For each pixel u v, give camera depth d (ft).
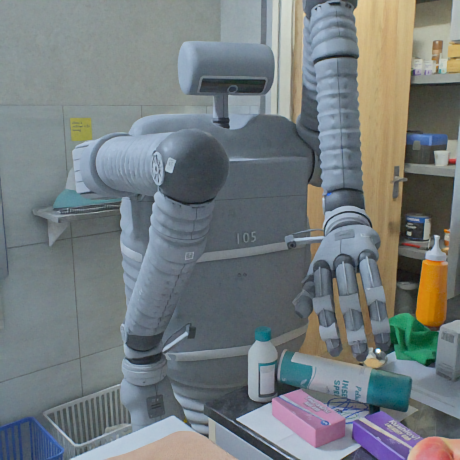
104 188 3.516
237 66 3.953
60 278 6.306
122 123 6.480
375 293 2.659
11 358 6.091
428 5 10.521
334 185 3.488
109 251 6.659
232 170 4.009
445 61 9.757
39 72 5.774
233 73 3.958
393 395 2.725
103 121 6.319
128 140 3.113
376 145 7.987
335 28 3.436
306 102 4.225
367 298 2.663
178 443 2.475
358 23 7.271
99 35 6.130
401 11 7.828
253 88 4.083
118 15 6.235
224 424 2.829
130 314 3.344
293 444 2.585
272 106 6.724
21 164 5.799
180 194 2.533
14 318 6.035
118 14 6.233
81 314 6.559
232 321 4.164
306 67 3.979
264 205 4.202
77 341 6.586
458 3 3.933
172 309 3.246
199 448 2.442
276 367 2.939
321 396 3.017
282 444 2.585
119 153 3.094
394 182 8.092
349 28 3.465
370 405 2.858
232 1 6.938
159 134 2.790
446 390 3.079
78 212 5.635
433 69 10.107
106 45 6.203
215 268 4.093
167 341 3.712
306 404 2.748
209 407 2.913
